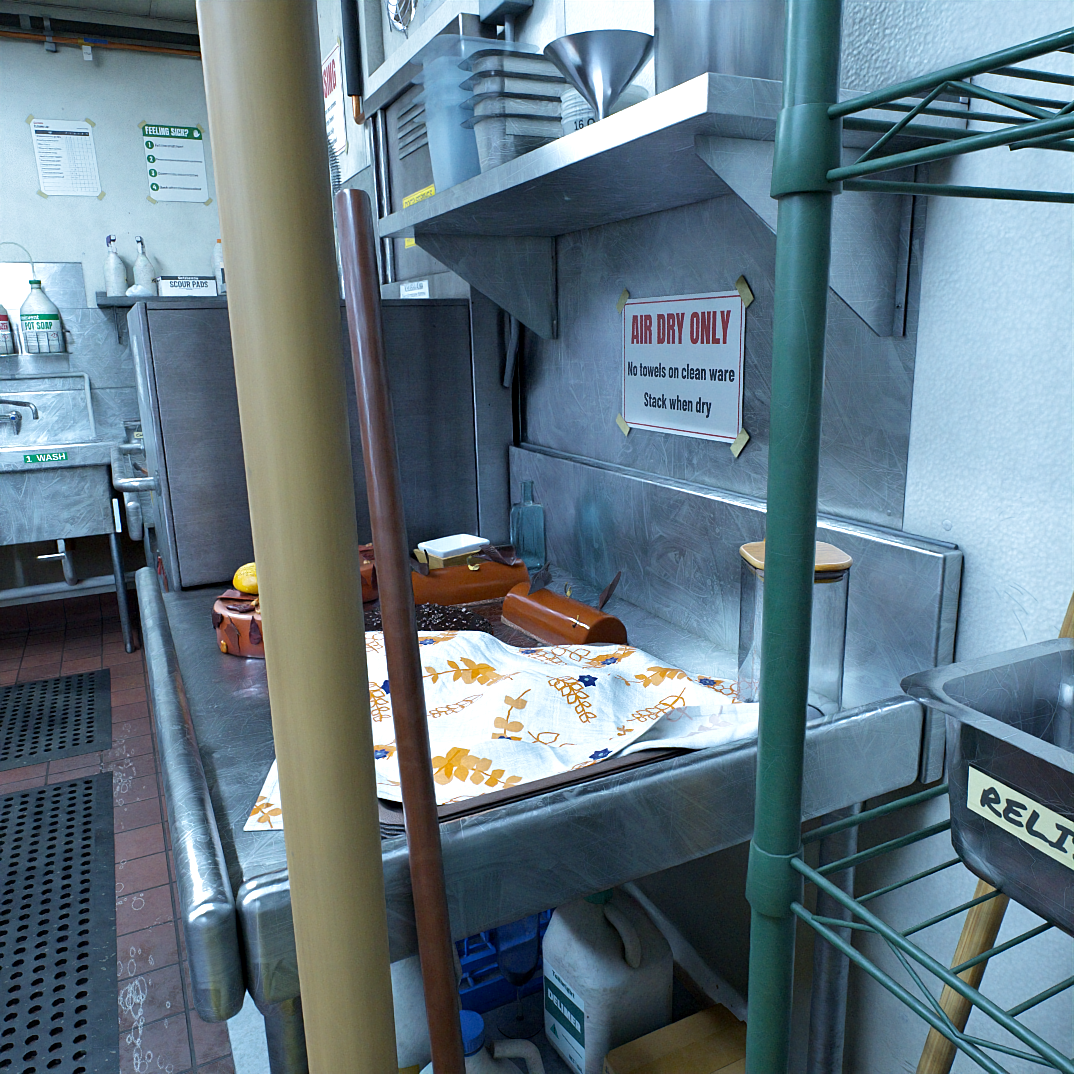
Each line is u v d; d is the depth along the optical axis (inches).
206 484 60.27
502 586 56.18
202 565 61.24
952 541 34.62
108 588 165.55
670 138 30.35
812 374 16.27
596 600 55.93
